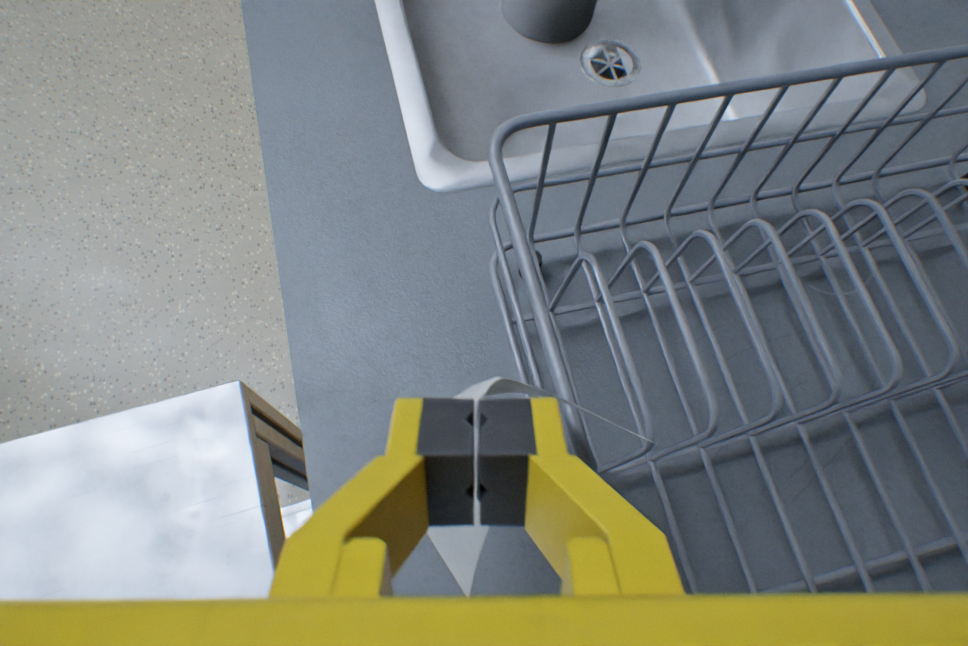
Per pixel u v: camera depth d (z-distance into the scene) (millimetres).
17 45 1530
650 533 78
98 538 387
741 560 292
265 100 401
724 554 315
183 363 1261
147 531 390
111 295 1305
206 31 1586
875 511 328
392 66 417
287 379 1262
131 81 1512
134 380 1241
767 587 310
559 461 91
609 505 82
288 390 1254
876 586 314
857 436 318
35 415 1203
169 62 1541
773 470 333
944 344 368
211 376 1254
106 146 1439
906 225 398
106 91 1497
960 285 383
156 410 419
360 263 362
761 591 292
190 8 1611
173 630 58
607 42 666
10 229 1346
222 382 1251
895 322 371
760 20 568
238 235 1376
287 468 603
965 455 343
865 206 401
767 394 349
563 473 88
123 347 1265
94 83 1503
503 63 646
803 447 338
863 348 339
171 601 62
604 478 302
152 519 393
